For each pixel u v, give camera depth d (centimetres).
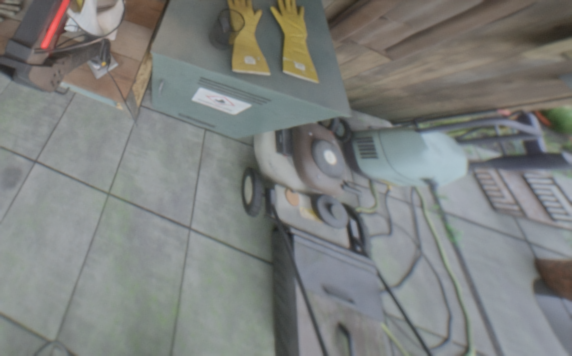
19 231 101.0
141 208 109.8
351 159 126.7
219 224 108.3
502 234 115.0
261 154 119.1
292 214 99.0
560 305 100.2
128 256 98.8
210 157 126.4
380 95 127.5
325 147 100.4
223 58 62.1
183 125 136.3
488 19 63.9
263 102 66.4
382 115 146.0
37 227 102.3
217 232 106.4
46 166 117.6
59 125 130.6
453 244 110.9
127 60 76.1
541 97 90.7
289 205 101.0
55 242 99.7
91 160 120.7
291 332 75.0
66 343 83.1
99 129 131.0
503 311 97.6
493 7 61.3
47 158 119.7
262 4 77.8
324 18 75.9
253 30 67.5
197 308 91.0
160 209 110.0
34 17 36.2
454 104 112.5
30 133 126.6
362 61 108.3
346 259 82.5
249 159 127.5
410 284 100.5
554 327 95.8
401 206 119.0
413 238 110.2
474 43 80.3
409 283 100.7
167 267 97.6
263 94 62.0
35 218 104.2
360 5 78.0
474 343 91.1
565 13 63.1
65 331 84.8
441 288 100.5
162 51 61.9
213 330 87.8
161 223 106.7
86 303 89.5
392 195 121.9
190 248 102.0
